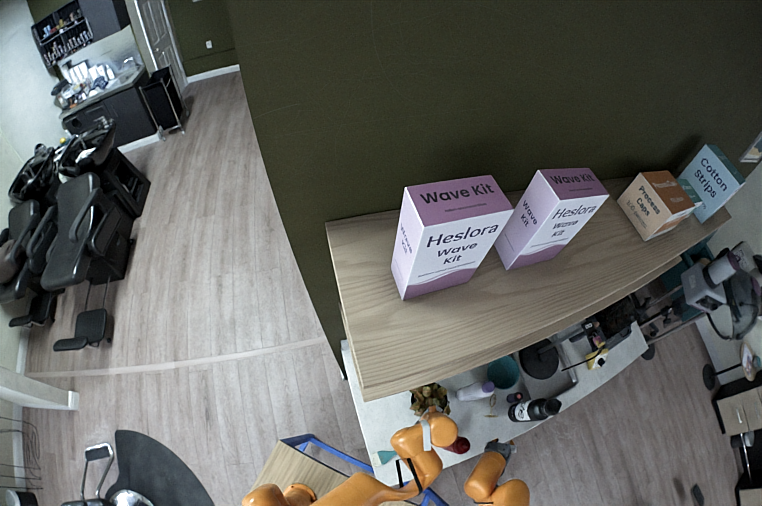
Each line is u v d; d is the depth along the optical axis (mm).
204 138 2937
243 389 1613
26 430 898
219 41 3553
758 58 272
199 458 1305
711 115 449
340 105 275
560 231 339
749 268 975
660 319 2118
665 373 1807
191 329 1773
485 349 335
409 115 309
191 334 1754
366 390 563
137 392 1439
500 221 269
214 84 3721
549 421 1634
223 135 2976
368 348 325
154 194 2420
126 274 1914
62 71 1714
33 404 1000
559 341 900
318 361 1783
